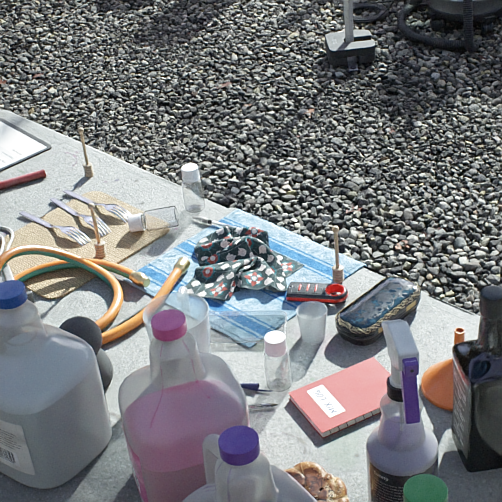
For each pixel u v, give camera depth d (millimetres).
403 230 3288
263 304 1786
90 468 1505
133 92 4320
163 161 3817
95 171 2228
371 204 3430
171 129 4010
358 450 1489
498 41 4426
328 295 1765
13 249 1839
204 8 5016
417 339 1679
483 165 3571
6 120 2469
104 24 4953
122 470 1496
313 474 1407
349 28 4307
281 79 4280
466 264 3104
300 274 1849
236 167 3716
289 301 1787
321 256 1889
